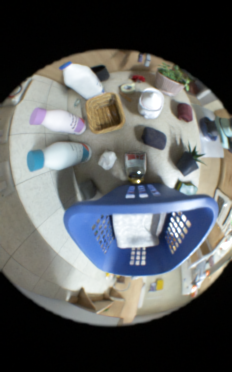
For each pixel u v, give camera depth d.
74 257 0.327
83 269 0.363
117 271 0.335
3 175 0.083
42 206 0.225
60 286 0.151
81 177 0.403
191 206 0.096
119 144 0.307
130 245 0.389
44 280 0.106
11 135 0.082
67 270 0.247
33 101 0.091
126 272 0.321
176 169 0.284
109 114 0.250
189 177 0.276
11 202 0.113
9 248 0.058
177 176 0.293
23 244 0.115
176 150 0.256
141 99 0.153
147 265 0.328
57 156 0.182
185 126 0.200
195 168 0.196
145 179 0.335
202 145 0.278
